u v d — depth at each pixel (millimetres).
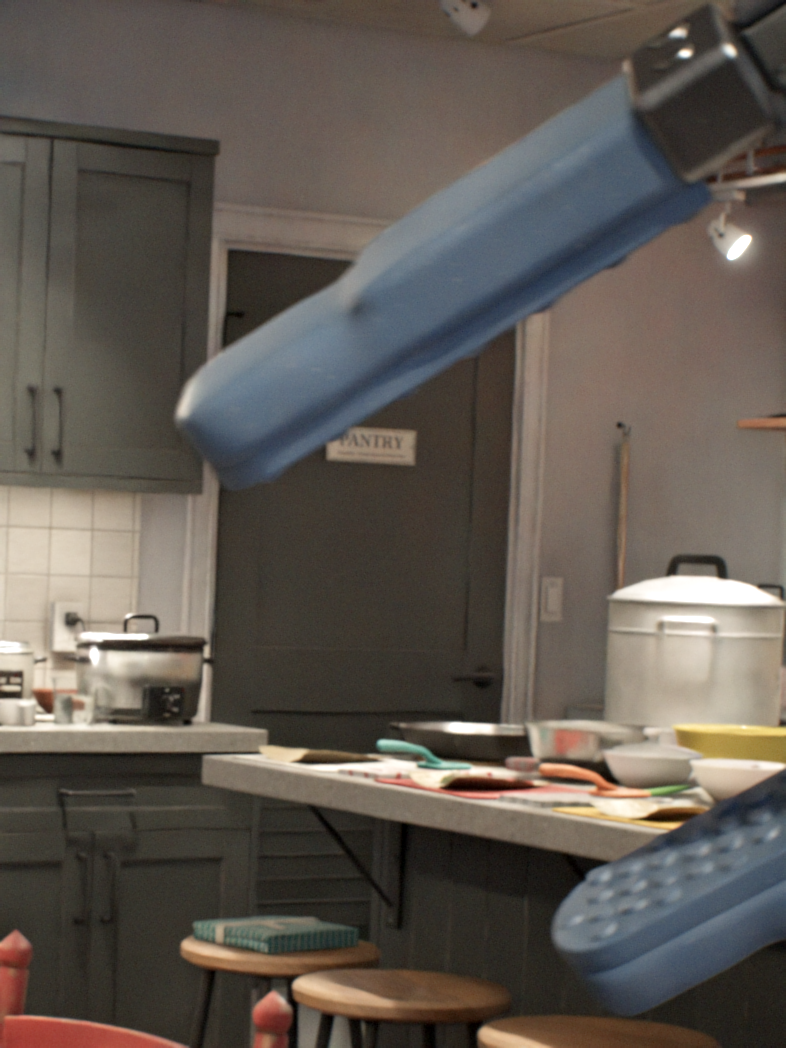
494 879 4584
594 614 7376
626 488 7353
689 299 7477
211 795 6141
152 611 6770
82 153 6269
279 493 6929
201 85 6773
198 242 6413
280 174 6884
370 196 7005
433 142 7085
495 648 7235
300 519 6959
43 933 5966
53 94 6592
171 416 6407
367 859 7091
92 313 6304
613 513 7391
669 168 274
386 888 4874
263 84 6852
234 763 4691
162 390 6394
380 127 7011
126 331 6345
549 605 7291
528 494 7247
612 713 5012
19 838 5923
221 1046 6170
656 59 279
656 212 276
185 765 6100
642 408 7420
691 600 4894
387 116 7019
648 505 7442
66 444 6280
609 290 7355
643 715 4941
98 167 6288
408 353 285
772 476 7632
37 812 5940
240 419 290
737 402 7566
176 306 6401
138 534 6732
